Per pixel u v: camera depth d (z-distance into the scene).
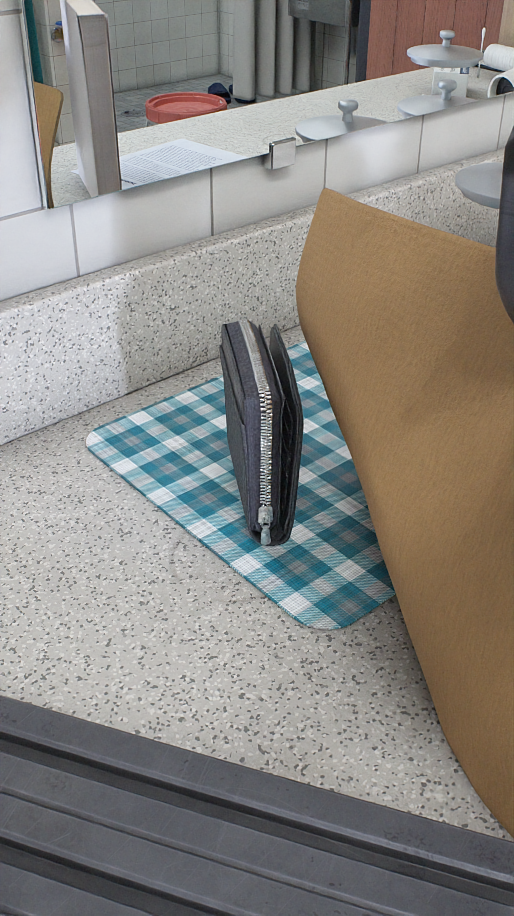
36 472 0.564
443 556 0.367
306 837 0.327
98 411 0.622
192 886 0.304
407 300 0.408
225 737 0.403
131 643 0.448
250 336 0.493
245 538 0.512
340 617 0.462
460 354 0.376
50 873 0.315
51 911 0.296
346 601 0.471
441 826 0.323
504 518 0.338
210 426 0.605
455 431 0.372
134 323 0.614
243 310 0.678
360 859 0.320
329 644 0.449
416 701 0.420
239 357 0.481
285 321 0.714
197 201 0.628
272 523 0.499
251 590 0.480
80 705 0.417
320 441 0.591
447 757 0.395
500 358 0.357
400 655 0.443
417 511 0.385
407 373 0.401
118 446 0.585
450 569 0.362
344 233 0.458
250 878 0.307
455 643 0.359
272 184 0.667
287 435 0.482
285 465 0.491
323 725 0.409
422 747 0.399
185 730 0.406
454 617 0.359
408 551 0.388
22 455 0.579
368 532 0.517
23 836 0.319
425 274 0.401
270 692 0.424
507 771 0.340
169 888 0.304
